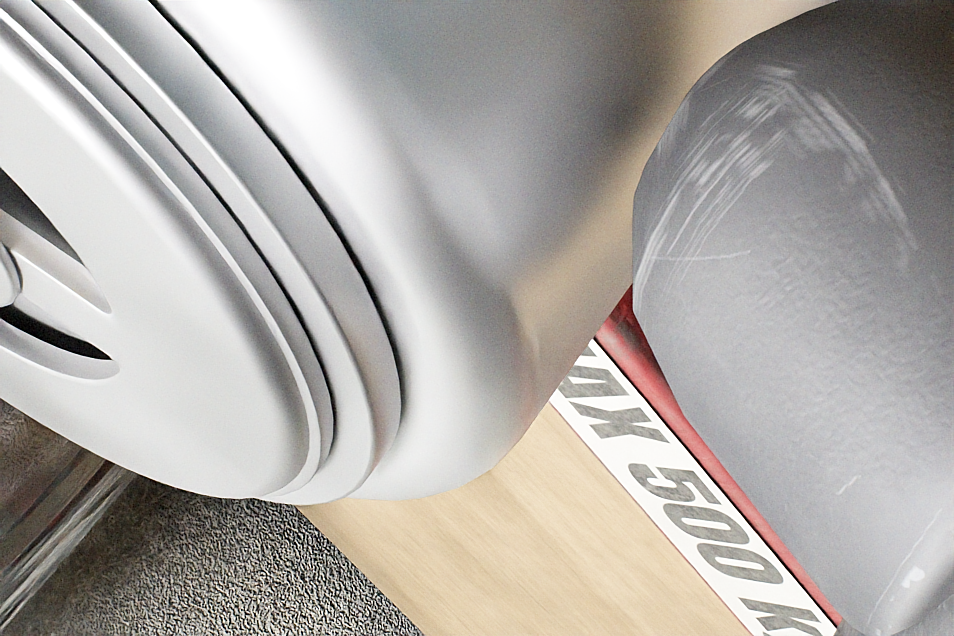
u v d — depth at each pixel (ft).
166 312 0.336
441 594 1.780
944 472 0.271
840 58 0.295
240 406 0.352
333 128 0.295
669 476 0.987
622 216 0.351
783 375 0.287
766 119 0.294
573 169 0.328
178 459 0.403
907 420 0.274
